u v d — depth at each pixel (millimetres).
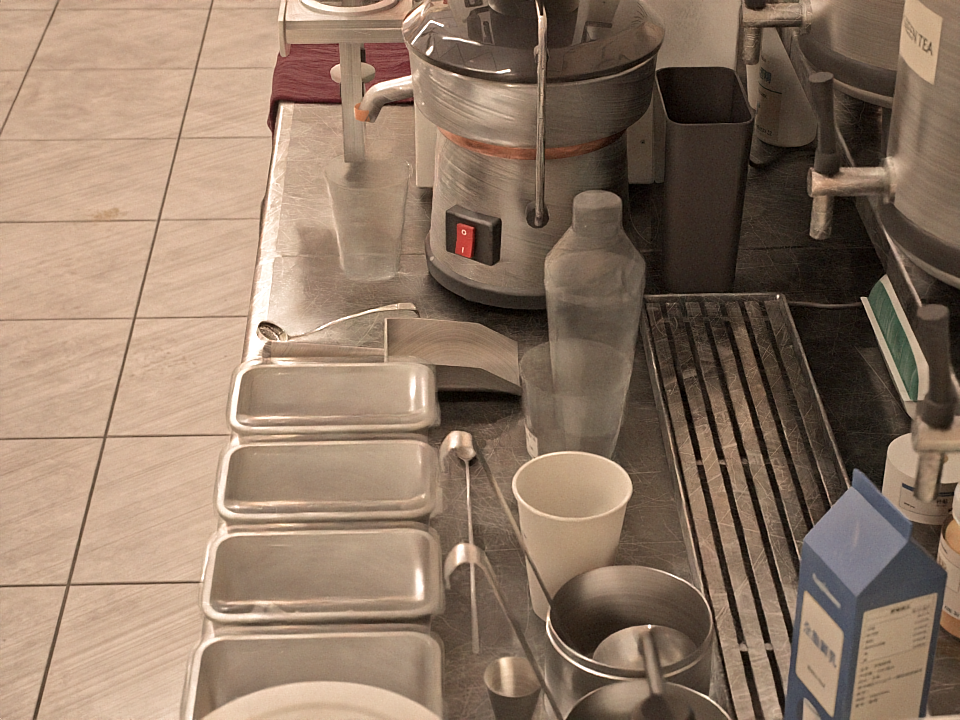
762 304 1941
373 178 2235
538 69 1770
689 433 1726
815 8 1692
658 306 1925
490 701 1347
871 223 1618
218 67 4723
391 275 2031
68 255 3872
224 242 3920
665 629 1455
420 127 2139
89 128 4407
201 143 4338
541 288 1936
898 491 1647
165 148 4314
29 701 2713
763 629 1517
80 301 3709
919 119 1358
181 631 2846
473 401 1815
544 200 1891
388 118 2383
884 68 1640
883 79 1643
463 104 1834
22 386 3439
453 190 1929
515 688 1366
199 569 2975
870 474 1710
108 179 4175
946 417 1111
